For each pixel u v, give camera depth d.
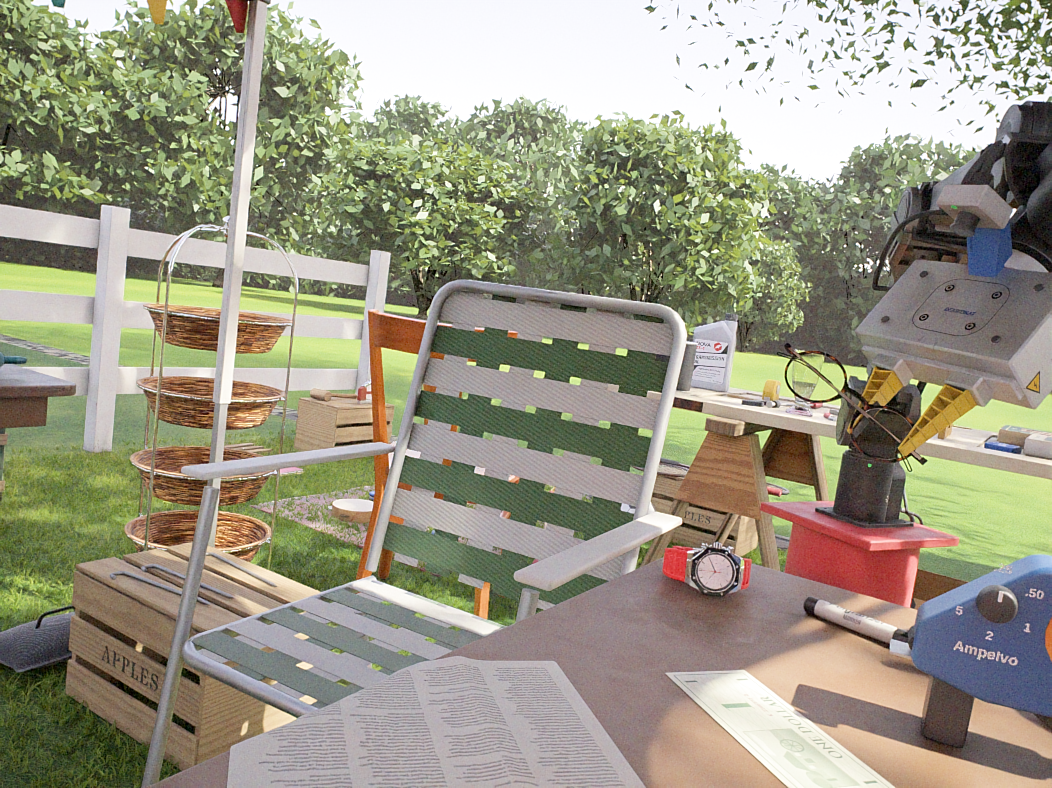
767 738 0.515
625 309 1.426
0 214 3.517
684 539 3.671
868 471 1.066
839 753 0.508
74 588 1.774
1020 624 0.514
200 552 1.238
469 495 1.518
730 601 0.768
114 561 1.818
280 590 1.777
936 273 0.658
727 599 0.773
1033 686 0.512
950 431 2.351
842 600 0.815
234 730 1.634
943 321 0.619
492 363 1.546
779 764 0.485
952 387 0.595
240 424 2.318
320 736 0.450
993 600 0.509
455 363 1.581
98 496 3.244
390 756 0.441
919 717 0.575
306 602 1.413
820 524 1.047
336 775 0.418
